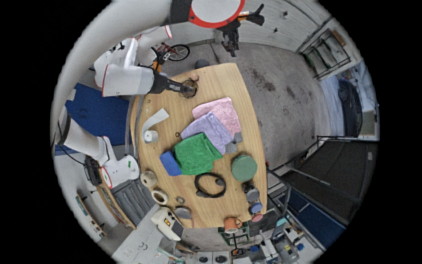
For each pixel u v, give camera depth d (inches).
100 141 7.24
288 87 50.60
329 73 27.99
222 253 41.58
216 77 16.29
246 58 50.92
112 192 16.94
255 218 11.82
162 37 9.59
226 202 15.83
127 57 3.95
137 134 15.74
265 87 50.49
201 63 43.30
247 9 16.79
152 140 14.12
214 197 15.20
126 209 18.88
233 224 13.14
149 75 6.64
